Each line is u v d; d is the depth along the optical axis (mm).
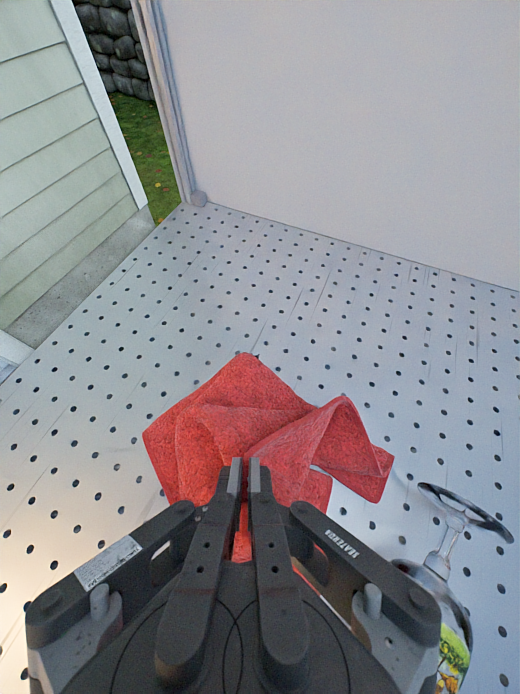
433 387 269
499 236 294
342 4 207
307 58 240
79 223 1257
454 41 200
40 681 70
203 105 308
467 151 247
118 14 2350
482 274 337
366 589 79
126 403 256
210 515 109
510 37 188
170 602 68
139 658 62
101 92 1120
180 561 108
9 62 847
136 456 232
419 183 284
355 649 65
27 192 1019
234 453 186
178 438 210
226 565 88
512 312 320
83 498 216
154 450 225
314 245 375
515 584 193
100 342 290
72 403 255
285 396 247
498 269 324
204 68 278
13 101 886
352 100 251
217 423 195
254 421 208
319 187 331
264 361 281
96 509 212
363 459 205
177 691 56
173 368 275
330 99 257
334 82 246
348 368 279
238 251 369
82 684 58
